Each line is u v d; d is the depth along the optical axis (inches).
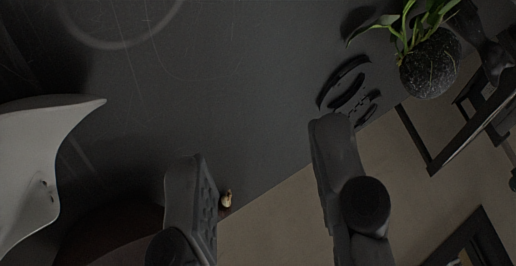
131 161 11.84
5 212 8.17
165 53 9.17
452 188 56.08
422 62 14.76
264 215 52.46
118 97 9.31
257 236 51.19
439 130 60.24
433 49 14.82
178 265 3.35
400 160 57.43
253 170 18.91
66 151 9.57
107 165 11.20
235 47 10.64
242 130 14.84
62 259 11.10
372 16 14.01
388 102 24.39
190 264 3.36
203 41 9.67
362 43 15.28
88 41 7.49
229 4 9.20
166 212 3.79
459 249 51.61
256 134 15.88
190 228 3.58
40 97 6.32
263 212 52.62
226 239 50.71
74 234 11.80
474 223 53.40
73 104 6.50
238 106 13.24
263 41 11.20
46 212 9.58
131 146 11.23
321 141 3.72
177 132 12.18
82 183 11.10
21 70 6.93
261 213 52.54
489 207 55.14
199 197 3.79
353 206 3.20
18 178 8.43
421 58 14.88
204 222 3.73
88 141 9.84
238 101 12.99
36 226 9.20
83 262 10.61
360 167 3.51
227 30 9.89
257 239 51.02
